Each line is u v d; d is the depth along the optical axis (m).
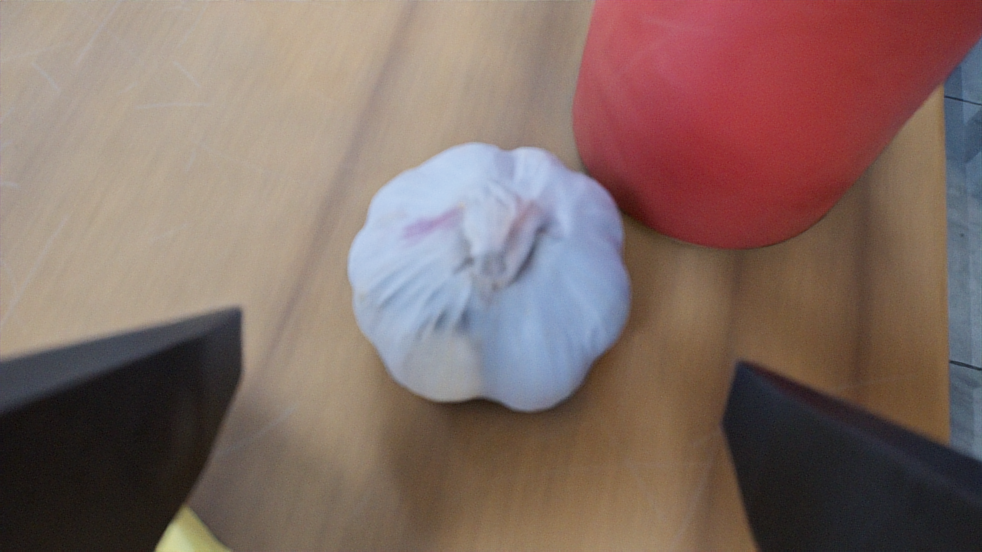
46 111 0.175
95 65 0.181
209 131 0.174
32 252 0.159
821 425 0.078
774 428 0.087
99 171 0.168
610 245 0.127
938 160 0.180
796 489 0.082
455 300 0.116
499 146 0.176
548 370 0.122
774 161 0.132
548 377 0.123
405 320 0.120
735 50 0.114
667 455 0.146
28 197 0.165
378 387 0.149
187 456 0.084
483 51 0.188
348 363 0.151
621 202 0.164
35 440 0.058
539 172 0.127
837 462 0.075
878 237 0.169
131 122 0.174
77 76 0.180
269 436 0.144
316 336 0.154
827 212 0.172
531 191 0.122
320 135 0.175
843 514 0.074
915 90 0.119
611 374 0.153
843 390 0.153
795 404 0.083
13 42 0.183
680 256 0.165
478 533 0.138
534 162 0.131
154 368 0.074
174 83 0.180
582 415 0.149
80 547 0.066
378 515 0.139
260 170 0.170
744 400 0.096
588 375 0.152
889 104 0.120
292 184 0.169
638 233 0.167
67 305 0.154
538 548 0.138
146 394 0.073
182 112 0.176
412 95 0.181
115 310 0.154
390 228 0.126
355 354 0.152
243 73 0.182
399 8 0.193
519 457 0.145
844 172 0.140
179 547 0.108
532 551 0.137
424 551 0.137
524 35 0.191
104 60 0.182
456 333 0.117
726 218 0.151
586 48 0.156
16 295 0.155
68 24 0.186
